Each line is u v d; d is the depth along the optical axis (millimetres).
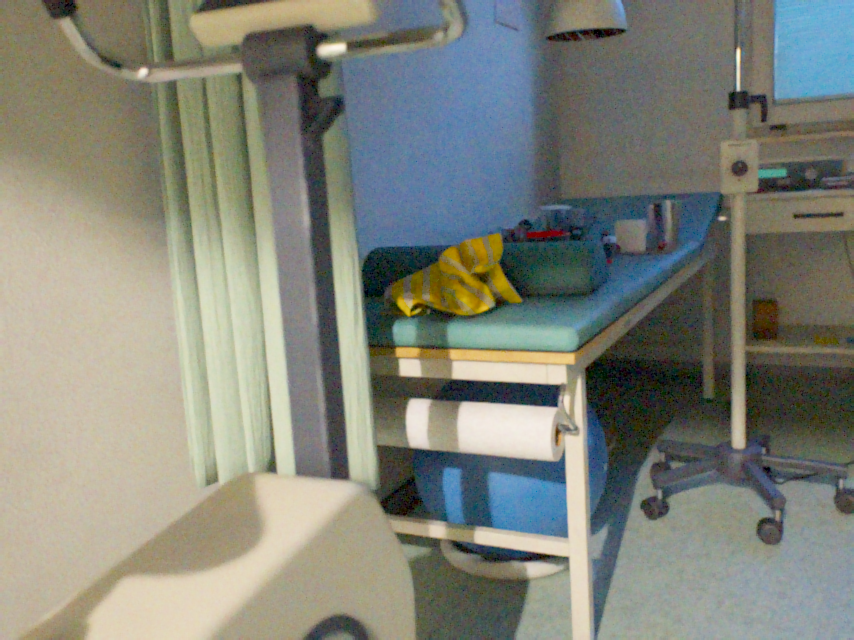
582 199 3200
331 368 940
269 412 1393
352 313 1301
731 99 1974
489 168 2777
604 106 3373
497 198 2848
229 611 692
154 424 1423
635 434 2737
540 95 3241
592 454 1790
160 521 1440
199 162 1313
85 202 1286
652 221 2535
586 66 3376
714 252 3007
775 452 2499
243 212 1318
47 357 1229
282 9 866
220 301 1354
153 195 1412
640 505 2097
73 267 1268
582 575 1506
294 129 880
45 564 1233
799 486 2237
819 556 1849
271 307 1320
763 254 3217
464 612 1702
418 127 2301
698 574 1799
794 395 3066
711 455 2177
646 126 3318
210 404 1413
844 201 2588
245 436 1361
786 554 1866
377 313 1572
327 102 876
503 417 1453
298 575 782
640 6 3251
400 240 2216
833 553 1859
